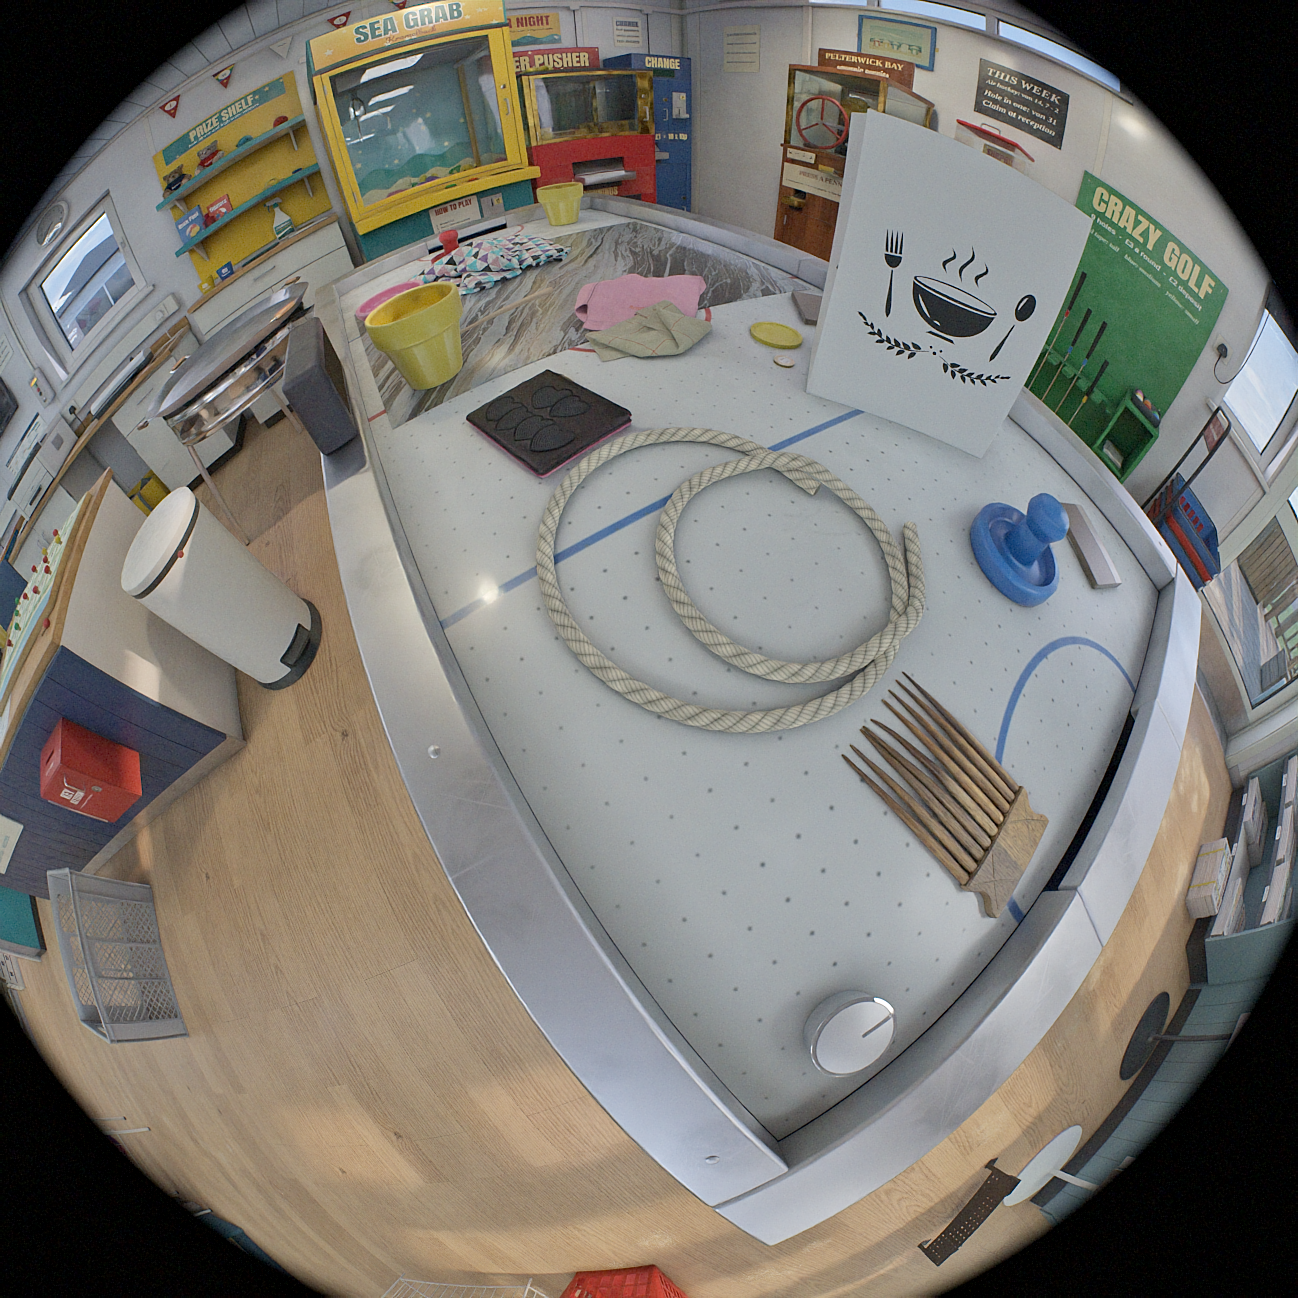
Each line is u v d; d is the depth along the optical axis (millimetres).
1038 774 211
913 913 186
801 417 363
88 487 1078
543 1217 392
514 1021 711
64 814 483
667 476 331
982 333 242
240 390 893
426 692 223
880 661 243
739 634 269
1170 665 194
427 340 348
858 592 279
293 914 792
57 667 371
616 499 322
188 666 874
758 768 233
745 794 227
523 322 469
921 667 253
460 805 196
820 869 205
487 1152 513
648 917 200
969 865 188
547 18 726
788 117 982
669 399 376
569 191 645
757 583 285
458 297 350
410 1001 718
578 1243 331
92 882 473
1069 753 213
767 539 301
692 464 336
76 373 707
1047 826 193
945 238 193
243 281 1064
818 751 235
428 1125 540
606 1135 560
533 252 567
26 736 308
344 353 430
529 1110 593
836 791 224
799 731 241
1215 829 537
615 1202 436
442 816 194
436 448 364
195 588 711
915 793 218
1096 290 687
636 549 300
